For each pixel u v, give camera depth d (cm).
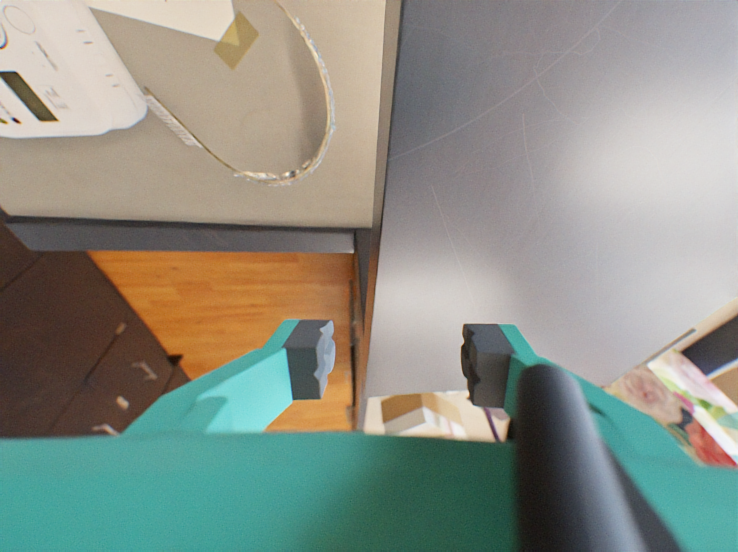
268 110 29.3
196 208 35.3
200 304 165.0
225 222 36.9
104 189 33.0
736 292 20.8
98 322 132.1
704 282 19.7
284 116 29.7
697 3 9.8
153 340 176.1
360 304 30.1
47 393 112.9
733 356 59.8
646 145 12.6
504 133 11.4
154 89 27.6
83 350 125.7
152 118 29.0
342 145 32.1
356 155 32.9
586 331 22.5
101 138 29.8
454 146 11.4
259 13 25.0
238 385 6.8
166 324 172.4
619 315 21.4
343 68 27.7
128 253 138.1
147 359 161.3
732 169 14.1
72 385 121.8
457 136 11.2
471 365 8.5
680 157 13.3
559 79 10.5
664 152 13.0
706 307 21.7
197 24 25.1
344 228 39.3
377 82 28.7
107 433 139.0
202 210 35.5
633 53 10.4
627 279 18.6
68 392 120.4
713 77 11.3
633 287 19.3
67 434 120.9
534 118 11.2
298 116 29.8
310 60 27.1
